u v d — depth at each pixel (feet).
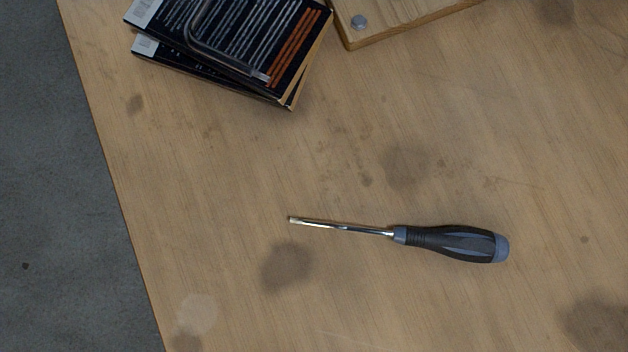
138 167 1.400
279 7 1.350
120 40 1.484
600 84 1.434
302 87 1.444
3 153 4.466
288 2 1.354
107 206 4.351
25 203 4.367
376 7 1.416
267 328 1.303
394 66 1.454
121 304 4.173
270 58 1.316
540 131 1.407
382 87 1.441
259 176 1.390
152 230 1.362
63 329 4.137
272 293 1.322
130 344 4.104
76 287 4.208
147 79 1.456
